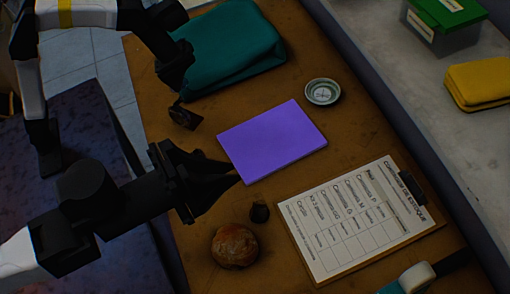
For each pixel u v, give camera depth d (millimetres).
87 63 2687
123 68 2608
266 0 1484
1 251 535
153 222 1813
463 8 558
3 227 1065
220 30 1384
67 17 893
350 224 975
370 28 640
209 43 1360
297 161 1097
